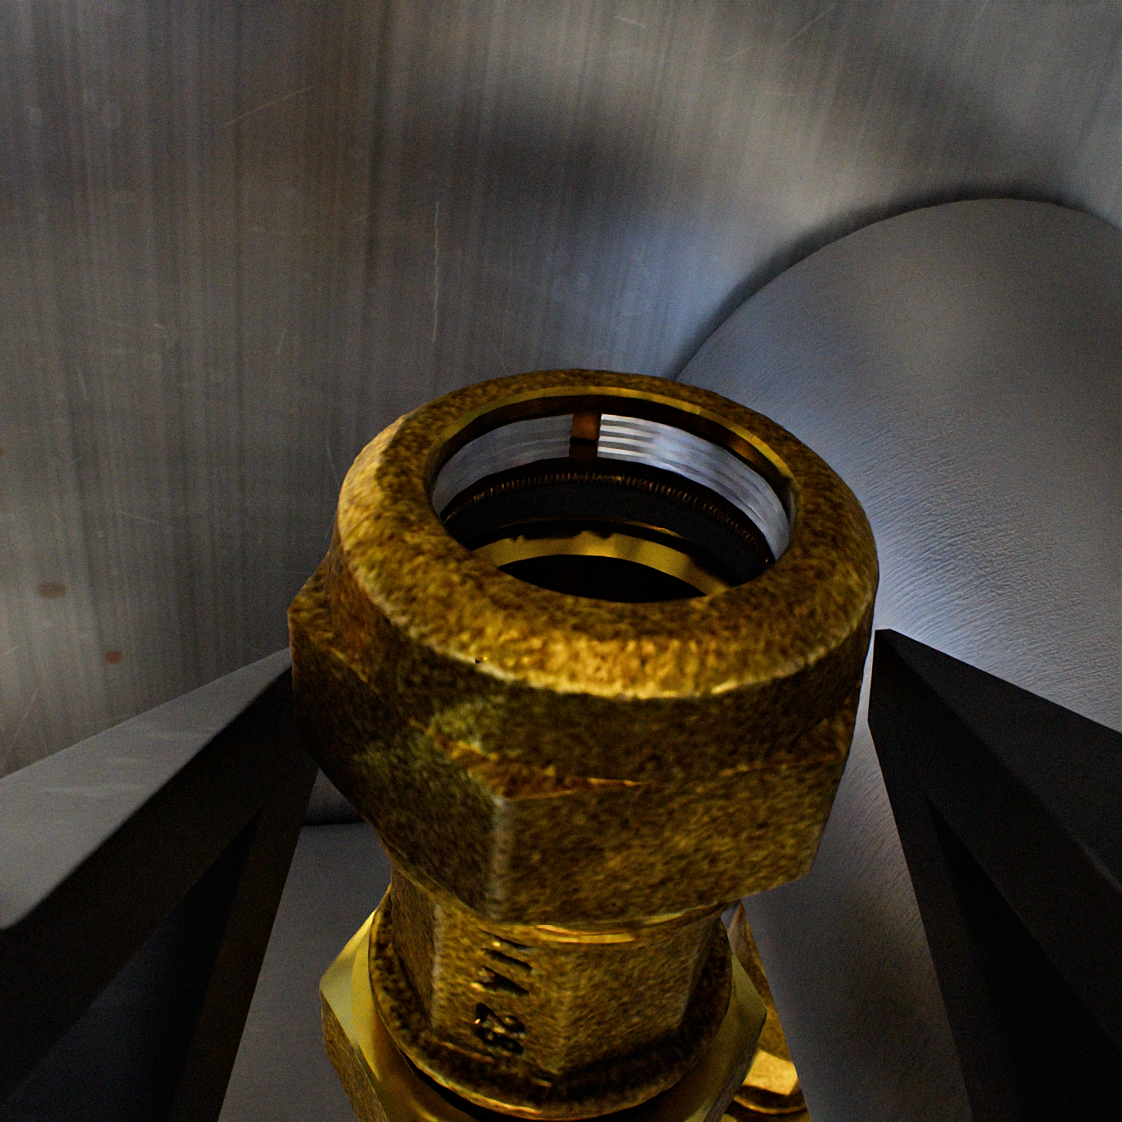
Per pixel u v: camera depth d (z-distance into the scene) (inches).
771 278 8.80
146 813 3.51
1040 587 6.14
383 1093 5.40
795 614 3.76
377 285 8.19
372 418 8.88
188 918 4.09
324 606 4.19
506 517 4.83
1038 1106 3.50
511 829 3.71
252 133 7.32
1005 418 6.90
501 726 3.67
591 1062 5.13
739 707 3.67
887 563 6.81
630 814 3.79
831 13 7.55
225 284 7.95
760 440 4.45
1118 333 7.24
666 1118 5.41
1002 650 6.08
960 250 8.04
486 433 4.51
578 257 8.37
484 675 3.62
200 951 4.01
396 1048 5.58
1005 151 8.46
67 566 9.16
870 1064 5.95
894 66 7.87
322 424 8.83
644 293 8.67
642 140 7.89
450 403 4.46
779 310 8.43
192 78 7.02
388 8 7.00
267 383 8.51
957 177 8.53
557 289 8.50
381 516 3.95
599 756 3.66
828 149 8.20
